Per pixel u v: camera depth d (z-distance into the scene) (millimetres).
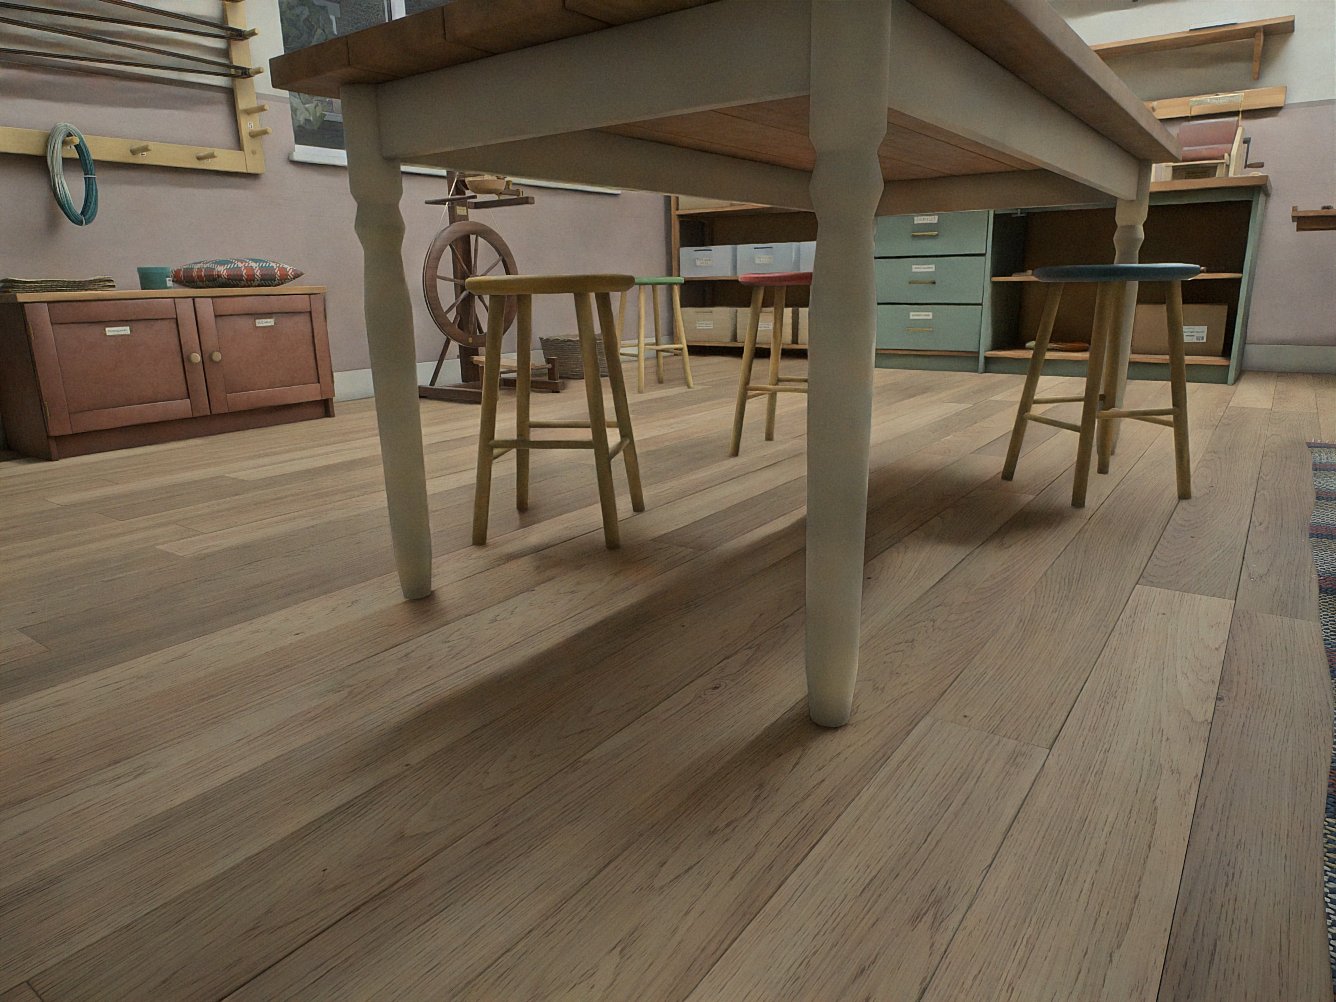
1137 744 838
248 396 2785
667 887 655
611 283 1425
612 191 4636
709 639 1107
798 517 1661
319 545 1548
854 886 652
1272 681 959
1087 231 4131
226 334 2707
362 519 1713
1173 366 1685
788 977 568
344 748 863
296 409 2981
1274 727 863
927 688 963
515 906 639
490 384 1476
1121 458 2124
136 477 2147
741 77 793
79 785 806
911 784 781
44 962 591
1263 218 3763
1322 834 697
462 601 1258
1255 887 639
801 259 4643
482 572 1382
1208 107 3760
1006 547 1452
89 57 2622
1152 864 668
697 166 1710
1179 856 676
